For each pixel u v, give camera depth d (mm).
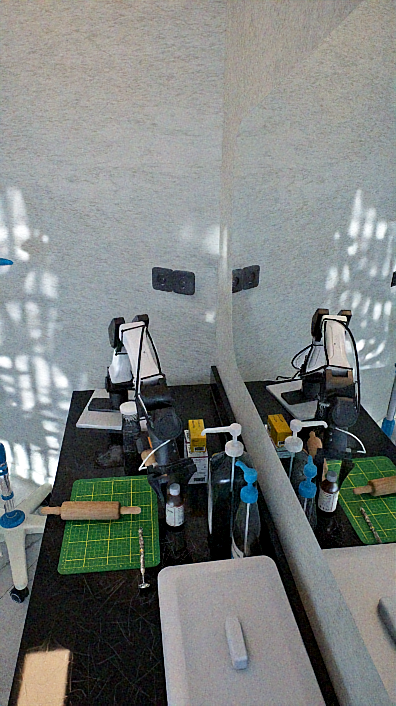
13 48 1590
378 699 593
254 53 1026
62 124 1625
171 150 1499
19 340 2150
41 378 2189
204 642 741
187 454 1247
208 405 1621
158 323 1786
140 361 1070
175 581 840
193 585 833
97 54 1478
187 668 705
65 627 898
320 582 775
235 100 1226
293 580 902
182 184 1529
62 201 1751
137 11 1378
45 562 1031
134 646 868
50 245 1857
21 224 1877
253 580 844
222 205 1466
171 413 1031
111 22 1421
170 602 804
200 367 1785
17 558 1923
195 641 743
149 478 1101
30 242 1894
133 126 1521
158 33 1377
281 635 754
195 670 703
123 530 1112
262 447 1111
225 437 1455
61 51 1523
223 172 1427
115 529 1115
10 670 1669
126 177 1603
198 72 1373
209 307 1666
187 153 1482
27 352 2159
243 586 833
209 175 1480
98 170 1637
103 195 1668
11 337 2165
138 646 868
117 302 1829
